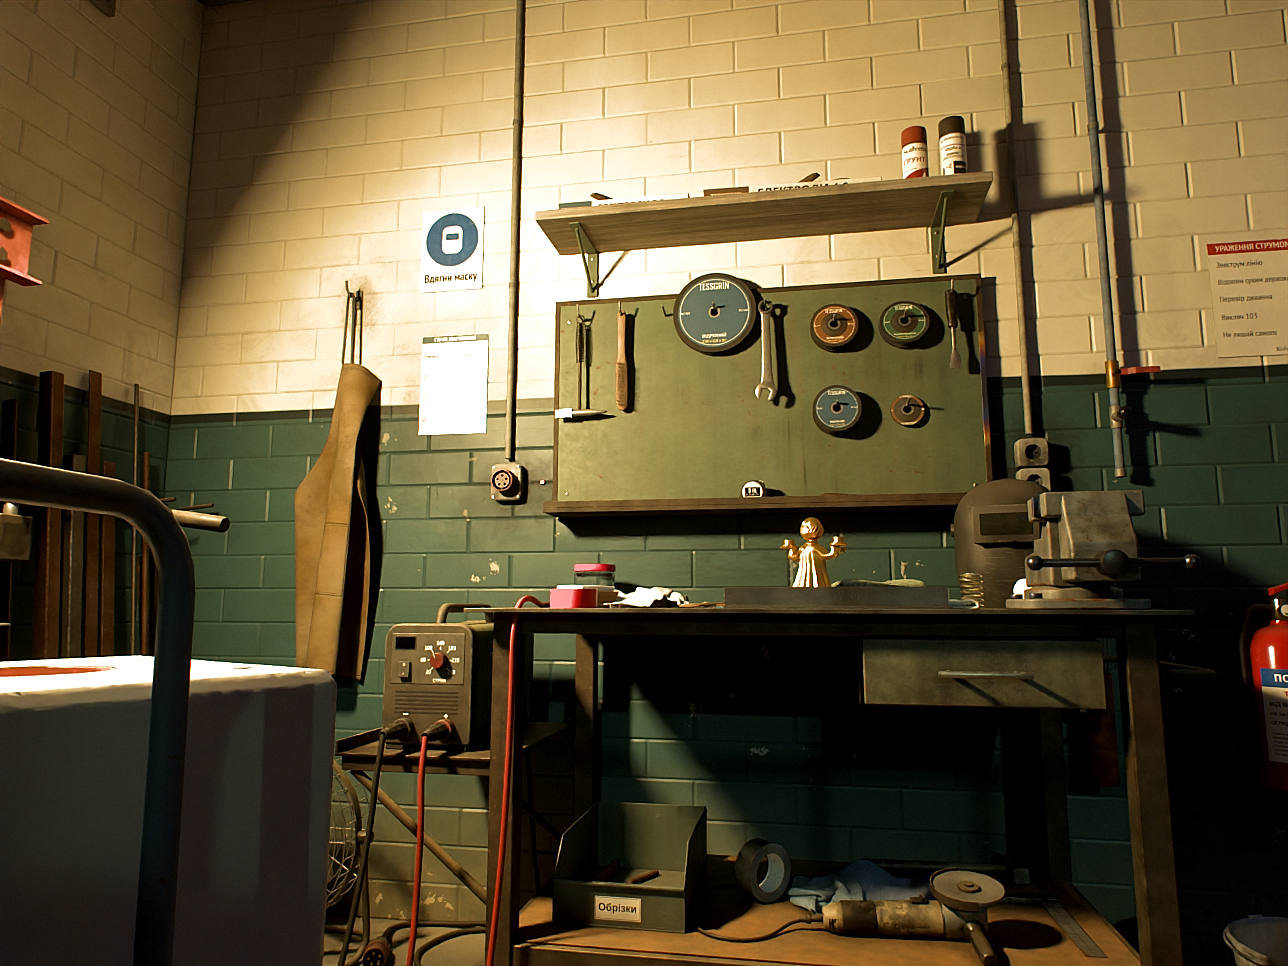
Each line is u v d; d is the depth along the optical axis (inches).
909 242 91.20
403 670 70.28
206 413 104.81
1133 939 78.22
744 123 96.65
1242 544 81.14
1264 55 86.95
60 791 26.94
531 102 102.20
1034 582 60.70
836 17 96.37
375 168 105.10
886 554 87.16
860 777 84.65
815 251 93.03
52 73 90.13
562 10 103.24
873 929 61.92
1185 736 79.76
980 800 82.30
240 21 112.11
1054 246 88.30
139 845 28.71
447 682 69.66
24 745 26.25
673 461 91.55
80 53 93.72
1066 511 53.71
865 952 59.57
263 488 101.88
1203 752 79.31
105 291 96.28
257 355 104.52
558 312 96.42
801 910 67.70
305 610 98.27
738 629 61.18
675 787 87.90
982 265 89.48
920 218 88.92
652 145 98.53
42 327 88.20
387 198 104.15
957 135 85.32
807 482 88.53
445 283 100.86
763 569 89.28
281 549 100.25
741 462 90.14
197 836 30.29
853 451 88.08
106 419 95.98
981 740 83.02
